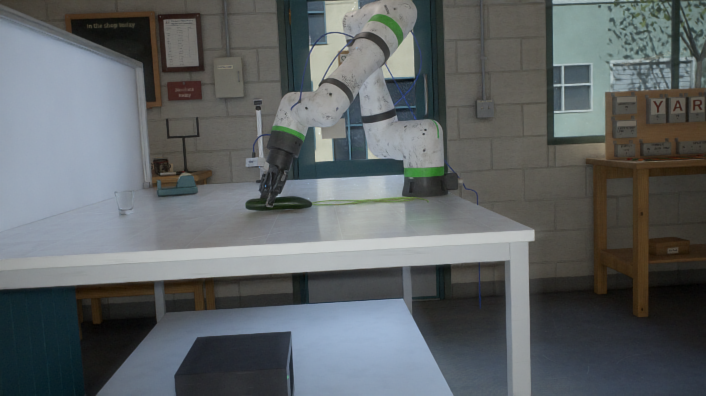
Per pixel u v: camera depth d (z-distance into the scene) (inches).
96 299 153.39
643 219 137.31
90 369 122.71
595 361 114.88
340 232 56.04
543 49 156.30
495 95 156.83
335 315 119.17
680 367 110.30
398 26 77.41
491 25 155.00
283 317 119.43
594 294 159.66
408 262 52.81
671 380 104.99
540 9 155.24
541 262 161.99
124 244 54.90
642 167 134.48
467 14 154.38
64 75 86.44
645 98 149.72
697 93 150.39
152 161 153.72
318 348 101.17
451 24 154.39
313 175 156.28
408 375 88.28
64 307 97.39
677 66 162.55
